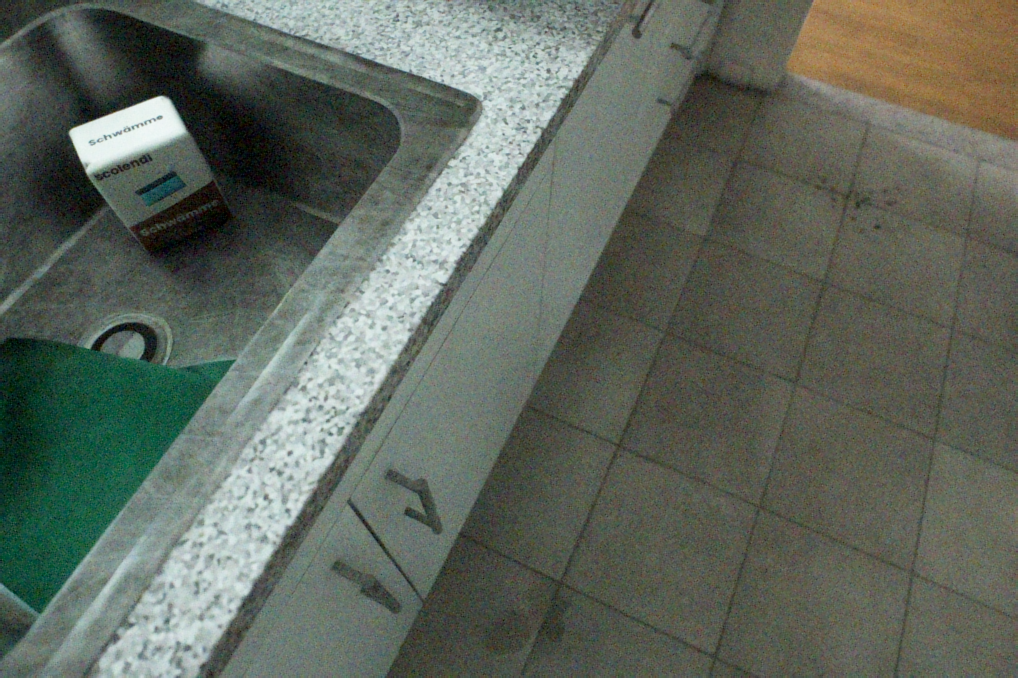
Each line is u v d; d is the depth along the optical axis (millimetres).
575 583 1215
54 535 517
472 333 697
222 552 351
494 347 817
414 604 986
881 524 1275
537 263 857
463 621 1180
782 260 1585
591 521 1271
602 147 958
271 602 474
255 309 625
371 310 427
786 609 1196
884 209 1671
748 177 1716
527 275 831
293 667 577
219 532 356
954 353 1466
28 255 629
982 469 1333
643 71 1026
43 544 514
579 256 1146
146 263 650
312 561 521
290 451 379
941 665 1154
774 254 1593
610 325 1487
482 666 1144
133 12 572
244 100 596
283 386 397
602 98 833
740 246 1603
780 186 1702
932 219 1656
